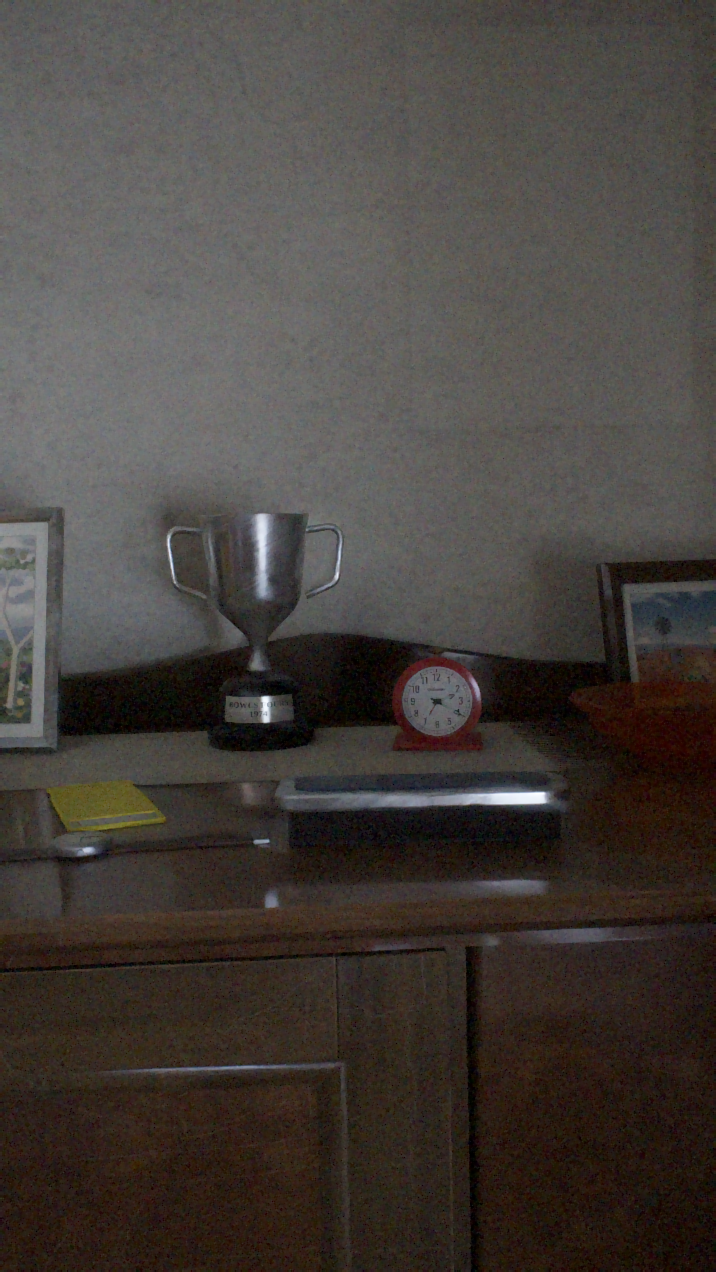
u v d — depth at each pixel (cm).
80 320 109.3
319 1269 58.4
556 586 114.6
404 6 108.9
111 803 76.4
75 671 112.0
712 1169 60.7
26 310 108.9
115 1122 56.9
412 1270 58.2
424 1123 57.6
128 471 110.8
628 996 59.6
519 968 59.1
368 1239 57.9
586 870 60.3
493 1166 59.9
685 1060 60.1
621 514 114.4
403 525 113.0
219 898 57.1
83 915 55.0
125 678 107.9
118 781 83.0
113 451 110.5
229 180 109.2
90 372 109.8
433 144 110.2
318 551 112.7
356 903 55.8
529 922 55.6
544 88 110.4
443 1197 58.0
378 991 56.9
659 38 110.8
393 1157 57.6
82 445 110.3
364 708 109.7
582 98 110.8
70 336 109.4
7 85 107.1
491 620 114.4
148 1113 57.0
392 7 108.9
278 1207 57.7
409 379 111.9
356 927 55.1
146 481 111.0
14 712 96.4
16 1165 56.4
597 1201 60.4
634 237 112.2
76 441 110.2
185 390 110.5
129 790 80.1
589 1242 60.6
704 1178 60.7
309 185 109.7
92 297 109.2
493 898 56.2
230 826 71.1
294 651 108.8
